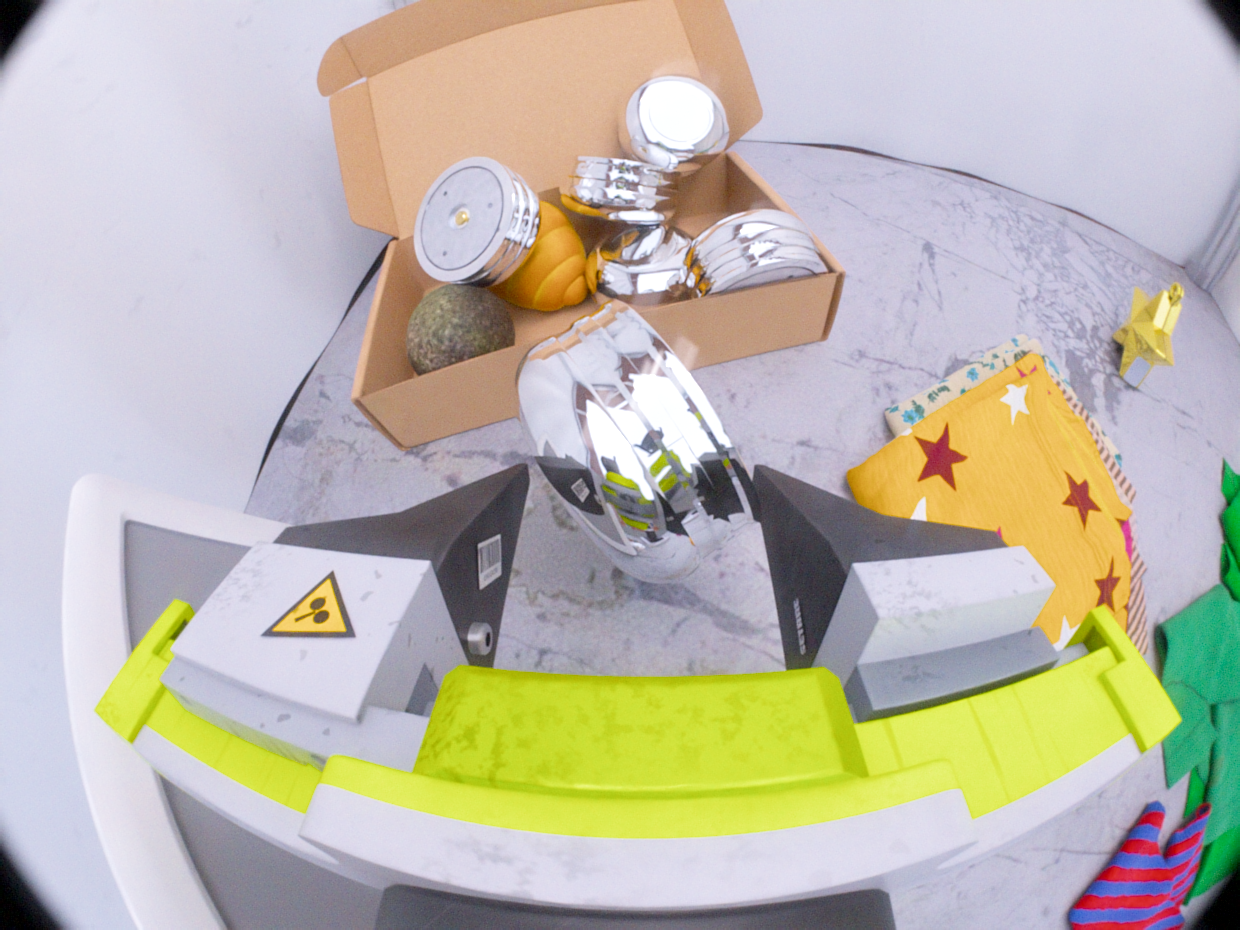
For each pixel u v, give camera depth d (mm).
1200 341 204
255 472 269
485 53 237
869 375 238
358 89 227
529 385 101
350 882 81
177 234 171
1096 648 51
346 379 299
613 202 234
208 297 211
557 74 251
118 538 95
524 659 191
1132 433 186
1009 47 204
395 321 269
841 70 309
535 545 217
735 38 224
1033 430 178
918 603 52
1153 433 181
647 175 229
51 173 63
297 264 278
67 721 86
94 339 128
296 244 274
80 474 129
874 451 216
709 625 188
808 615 76
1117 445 186
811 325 240
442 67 238
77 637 59
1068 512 155
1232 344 190
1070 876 78
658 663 183
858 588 58
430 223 229
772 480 106
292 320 286
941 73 263
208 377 223
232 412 247
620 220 248
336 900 71
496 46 236
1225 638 86
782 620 91
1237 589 97
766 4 263
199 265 196
